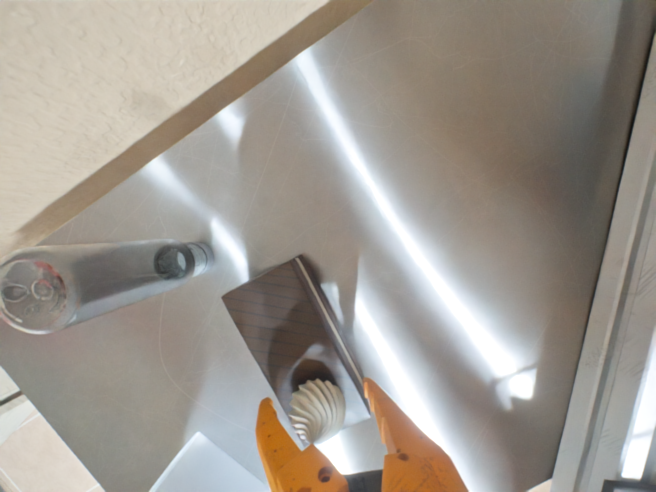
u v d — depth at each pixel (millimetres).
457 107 171
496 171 175
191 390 196
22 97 157
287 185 178
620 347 168
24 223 250
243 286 143
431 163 175
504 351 189
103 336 191
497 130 172
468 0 164
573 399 189
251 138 174
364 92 170
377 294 186
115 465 203
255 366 193
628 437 153
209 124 174
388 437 117
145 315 189
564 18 164
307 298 144
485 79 169
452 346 189
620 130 171
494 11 164
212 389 195
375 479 87
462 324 187
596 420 177
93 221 182
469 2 164
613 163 174
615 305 168
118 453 202
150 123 231
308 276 169
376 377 193
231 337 190
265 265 184
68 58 153
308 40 254
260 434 119
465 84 169
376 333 189
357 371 177
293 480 84
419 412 195
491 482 201
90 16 141
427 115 172
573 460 184
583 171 175
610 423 163
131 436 200
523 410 194
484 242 181
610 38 165
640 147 164
